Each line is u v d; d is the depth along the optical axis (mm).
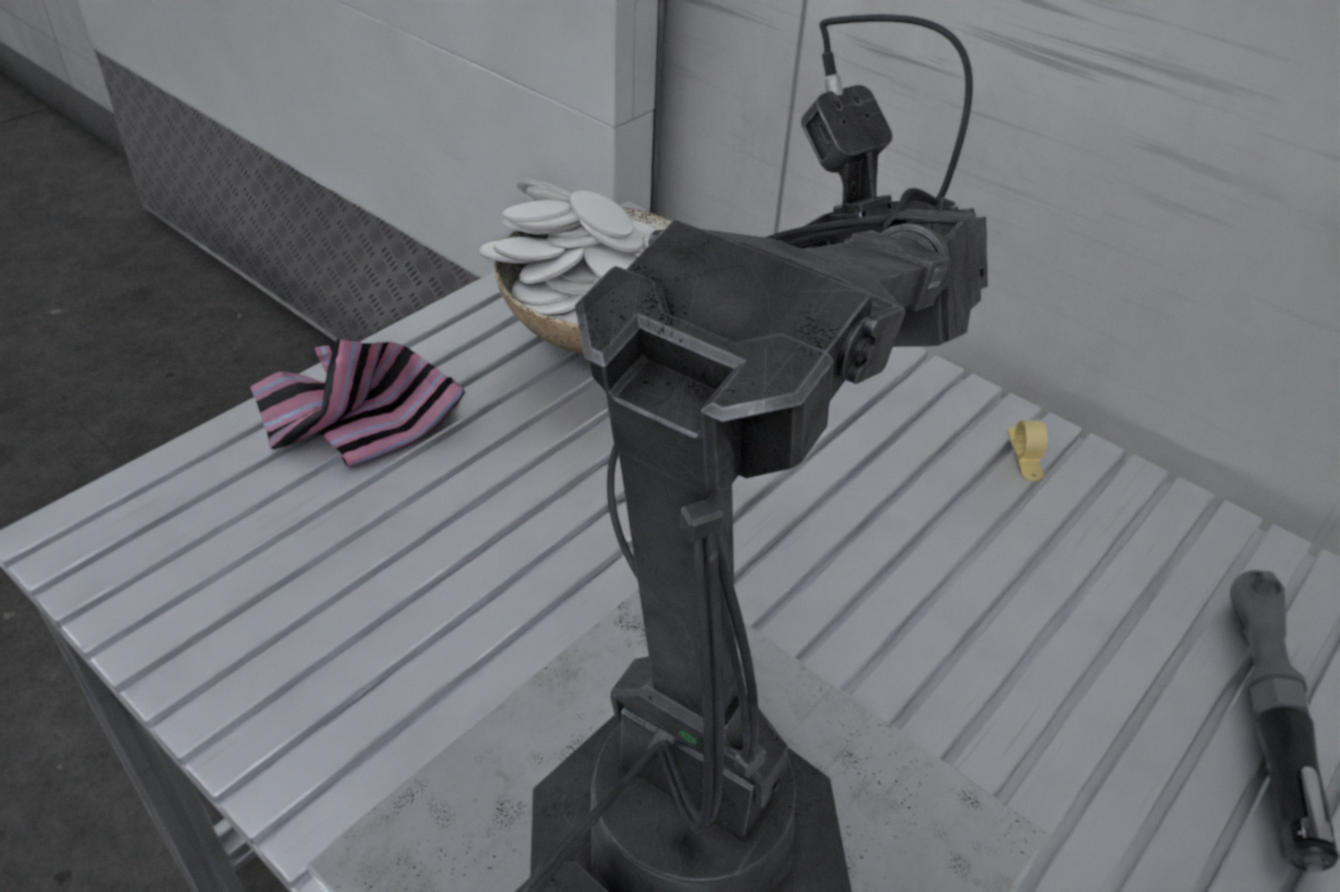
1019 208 1234
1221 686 851
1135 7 1047
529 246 1073
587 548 928
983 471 1034
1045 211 1214
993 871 718
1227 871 738
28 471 2048
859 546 943
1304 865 736
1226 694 860
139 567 892
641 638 846
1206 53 1025
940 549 945
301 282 2318
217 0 1974
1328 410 1114
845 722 798
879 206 736
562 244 1064
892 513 974
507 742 773
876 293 441
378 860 706
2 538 908
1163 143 1092
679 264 424
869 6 1235
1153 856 744
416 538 929
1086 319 1247
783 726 793
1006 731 812
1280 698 800
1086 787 794
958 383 1135
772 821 649
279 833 729
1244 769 797
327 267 2202
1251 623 862
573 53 1429
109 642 843
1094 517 982
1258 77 1005
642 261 426
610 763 673
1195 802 775
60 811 1555
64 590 871
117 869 1496
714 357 389
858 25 1256
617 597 890
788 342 389
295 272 2314
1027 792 775
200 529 925
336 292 2231
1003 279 1294
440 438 1030
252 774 767
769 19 1333
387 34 1681
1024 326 1307
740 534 948
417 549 919
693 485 413
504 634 858
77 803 1565
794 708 805
